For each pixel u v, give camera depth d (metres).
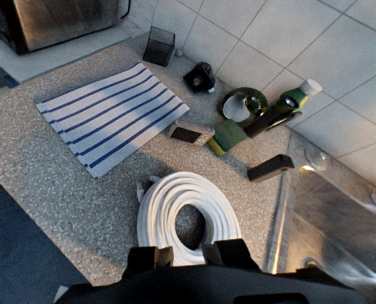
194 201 0.305
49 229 0.270
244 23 0.501
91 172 0.331
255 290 0.082
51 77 0.434
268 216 0.382
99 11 0.630
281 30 0.463
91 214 0.296
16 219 0.961
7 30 0.450
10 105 0.365
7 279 0.831
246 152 0.469
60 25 0.547
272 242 0.349
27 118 0.359
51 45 0.583
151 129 0.421
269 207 0.395
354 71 0.426
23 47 0.502
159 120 0.443
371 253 0.528
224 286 0.084
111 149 0.364
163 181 0.301
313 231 0.581
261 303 0.092
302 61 0.472
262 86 0.564
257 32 0.495
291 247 0.531
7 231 0.924
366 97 0.439
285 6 0.434
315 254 0.539
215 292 0.084
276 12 0.449
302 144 0.548
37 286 0.844
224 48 0.568
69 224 0.280
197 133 0.396
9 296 0.804
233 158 0.446
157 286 0.087
